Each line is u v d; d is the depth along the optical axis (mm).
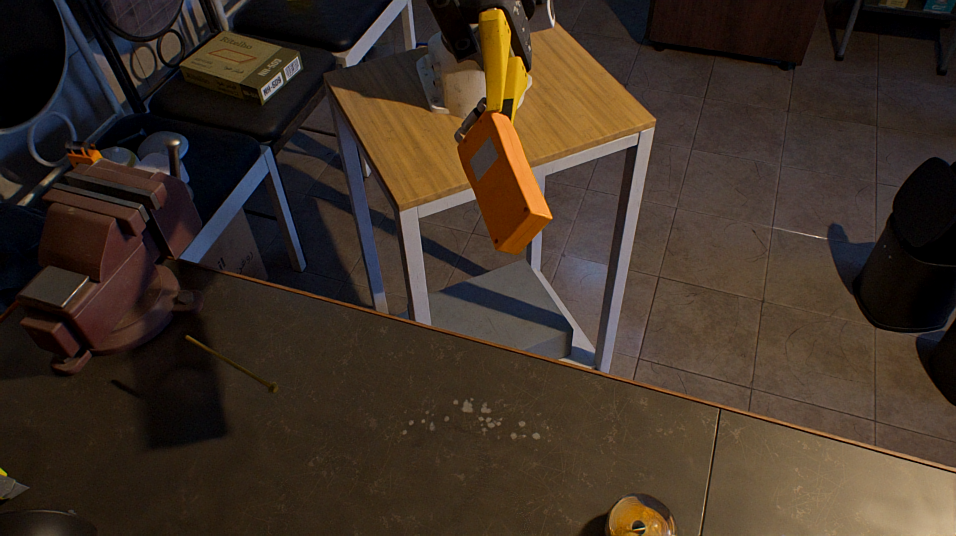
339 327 957
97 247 879
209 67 1930
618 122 1214
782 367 1911
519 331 1699
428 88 1276
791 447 829
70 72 1911
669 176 2403
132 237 916
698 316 2027
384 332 949
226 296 997
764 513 780
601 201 2336
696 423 851
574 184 2391
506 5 732
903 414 1815
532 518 783
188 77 1961
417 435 851
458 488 807
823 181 2365
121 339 934
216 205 1685
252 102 1911
